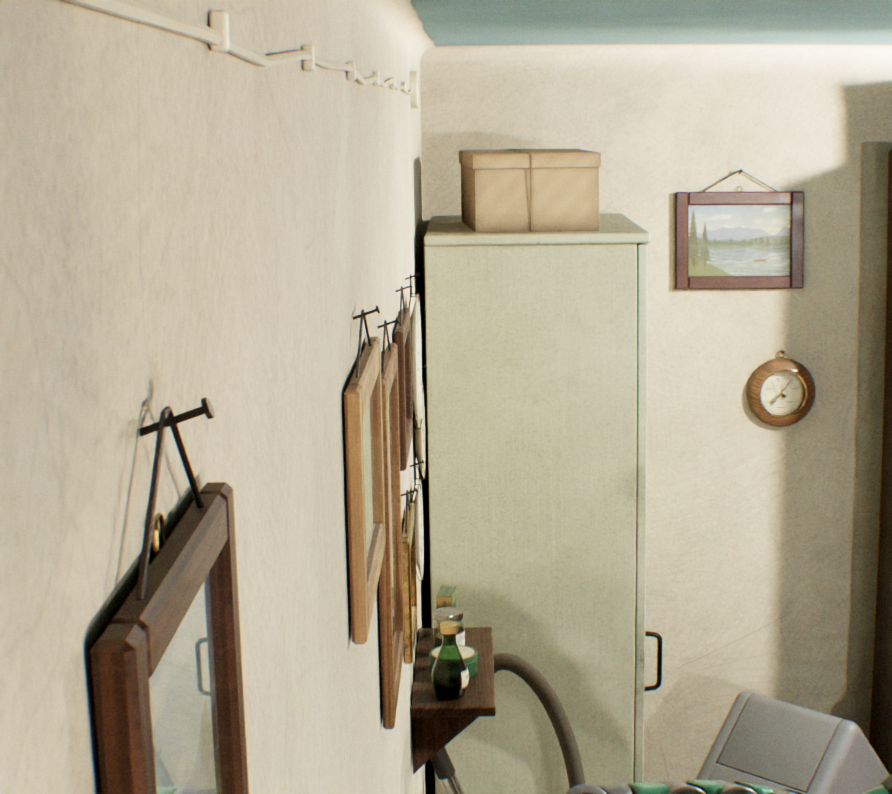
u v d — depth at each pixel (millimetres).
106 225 538
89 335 513
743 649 4245
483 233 3424
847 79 3989
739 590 4217
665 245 4064
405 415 2481
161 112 636
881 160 4023
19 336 432
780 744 3763
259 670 903
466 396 3457
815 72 3987
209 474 746
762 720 3831
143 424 597
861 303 4086
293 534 1088
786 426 4142
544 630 3545
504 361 3444
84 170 507
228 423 807
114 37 550
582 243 3394
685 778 4309
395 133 2643
